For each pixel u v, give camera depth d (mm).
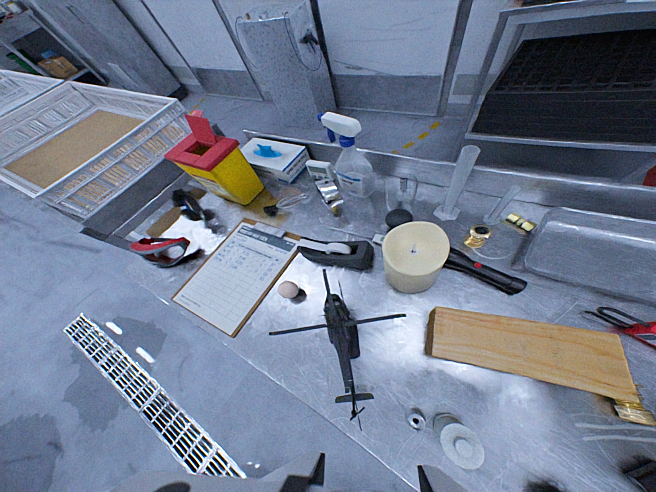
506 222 520
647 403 349
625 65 1153
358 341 461
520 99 1212
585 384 303
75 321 1768
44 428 1420
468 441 316
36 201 932
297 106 2199
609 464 330
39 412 1475
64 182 739
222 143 595
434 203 585
